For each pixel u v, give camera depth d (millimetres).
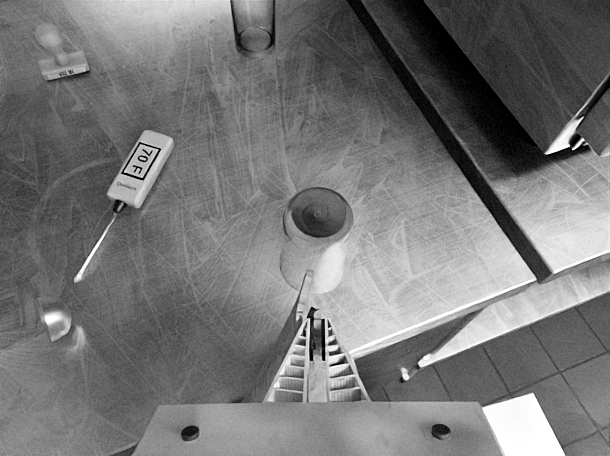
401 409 177
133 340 541
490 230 615
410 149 672
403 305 566
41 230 601
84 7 788
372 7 805
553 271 592
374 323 555
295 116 695
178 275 577
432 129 690
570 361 1447
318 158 662
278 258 590
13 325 546
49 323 505
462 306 568
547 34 563
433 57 755
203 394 516
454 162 663
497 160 666
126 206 609
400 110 704
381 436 165
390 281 580
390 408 178
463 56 757
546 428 683
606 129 537
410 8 805
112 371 525
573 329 1492
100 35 760
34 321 549
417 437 164
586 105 549
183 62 739
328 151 667
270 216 618
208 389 518
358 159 662
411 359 959
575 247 607
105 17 779
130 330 546
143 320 551
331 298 568
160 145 635
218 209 621
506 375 1423
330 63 745
